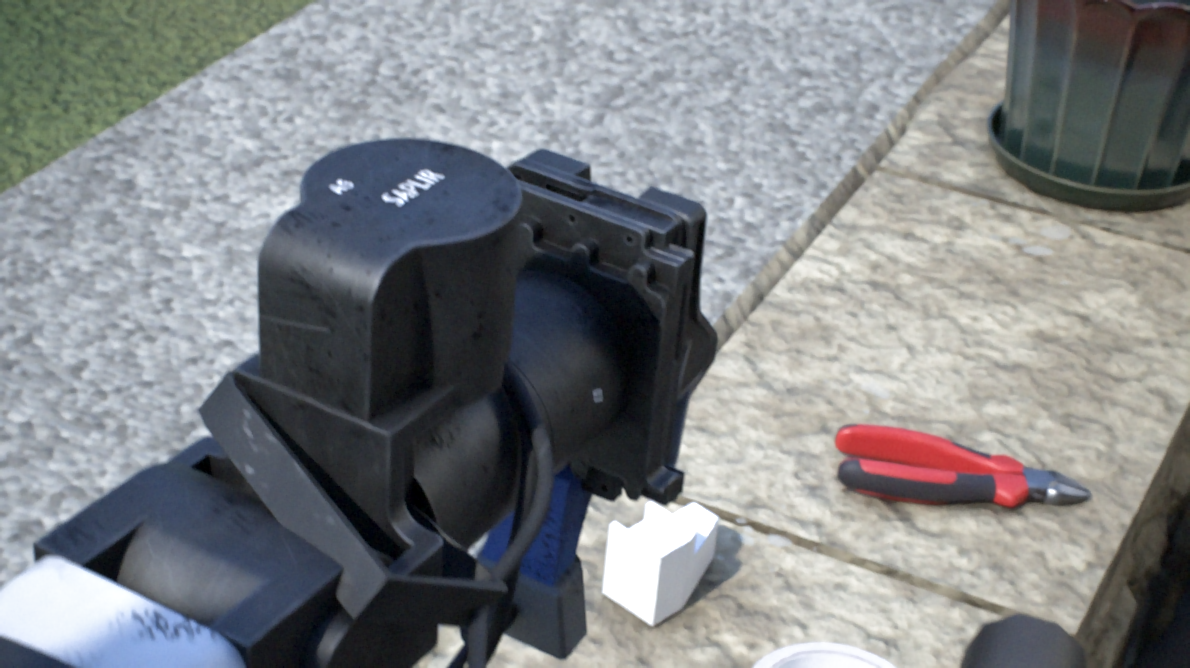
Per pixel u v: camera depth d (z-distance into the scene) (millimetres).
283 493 542
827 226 1629
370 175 559
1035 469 1358
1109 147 1647
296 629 517
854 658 1136
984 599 1264
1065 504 1348
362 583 523
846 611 1247
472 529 594
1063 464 1387
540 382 617
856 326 1511
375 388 540
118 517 536
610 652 1199
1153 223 1666
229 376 562
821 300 1537
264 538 534
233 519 539
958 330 1516
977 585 1274
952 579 1277
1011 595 1269
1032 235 1638
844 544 1297
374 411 544
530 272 654
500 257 550
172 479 552
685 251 639
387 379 544
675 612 1233
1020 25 1656
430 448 580
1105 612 1449
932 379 1460
